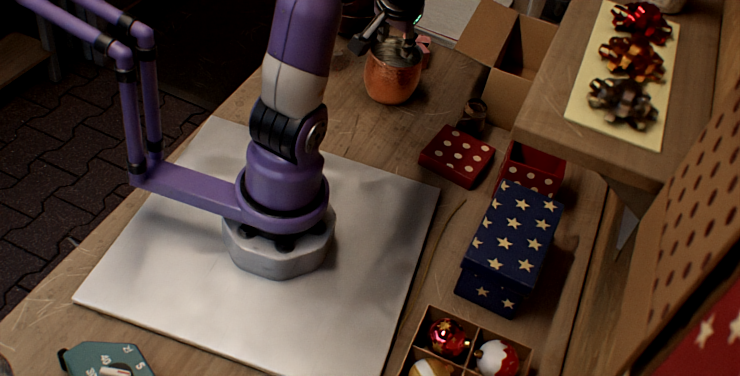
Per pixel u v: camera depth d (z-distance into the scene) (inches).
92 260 34.82
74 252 35.00
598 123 24.99
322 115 30.51
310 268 35.43
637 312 19.59
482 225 35.83
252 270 34.93
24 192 81.42
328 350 32.72
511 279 33.76
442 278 37.26
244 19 112.52
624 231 33.66
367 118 45.68
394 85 45.08
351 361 32.49
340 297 34.93
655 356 18.24
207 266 35.07
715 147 19.03
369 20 50.02
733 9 30.81
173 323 32.53
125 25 29.52
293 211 33.23
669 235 19.88
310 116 29.82
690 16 31.95
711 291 16.35
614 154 24.07
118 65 28.73
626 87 24.81
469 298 36.27
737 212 15.15
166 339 32.37
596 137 24.59
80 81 96.50
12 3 98.31
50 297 33.02
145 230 36.08
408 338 34.32
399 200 40.27
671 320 18.36
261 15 114.04
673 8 31.51
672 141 25.08
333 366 32.18
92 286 33.28
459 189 42.25
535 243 35.48
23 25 100.95
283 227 32.95
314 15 26.60
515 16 49.07
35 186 82.31
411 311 35.47
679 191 20.88
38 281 73.39
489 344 32.57
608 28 29.85
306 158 31.14
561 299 37.44
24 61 89.27
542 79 26.63
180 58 103.00
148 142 33.97
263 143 30.90
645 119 25.48
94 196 82.54
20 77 95.29
